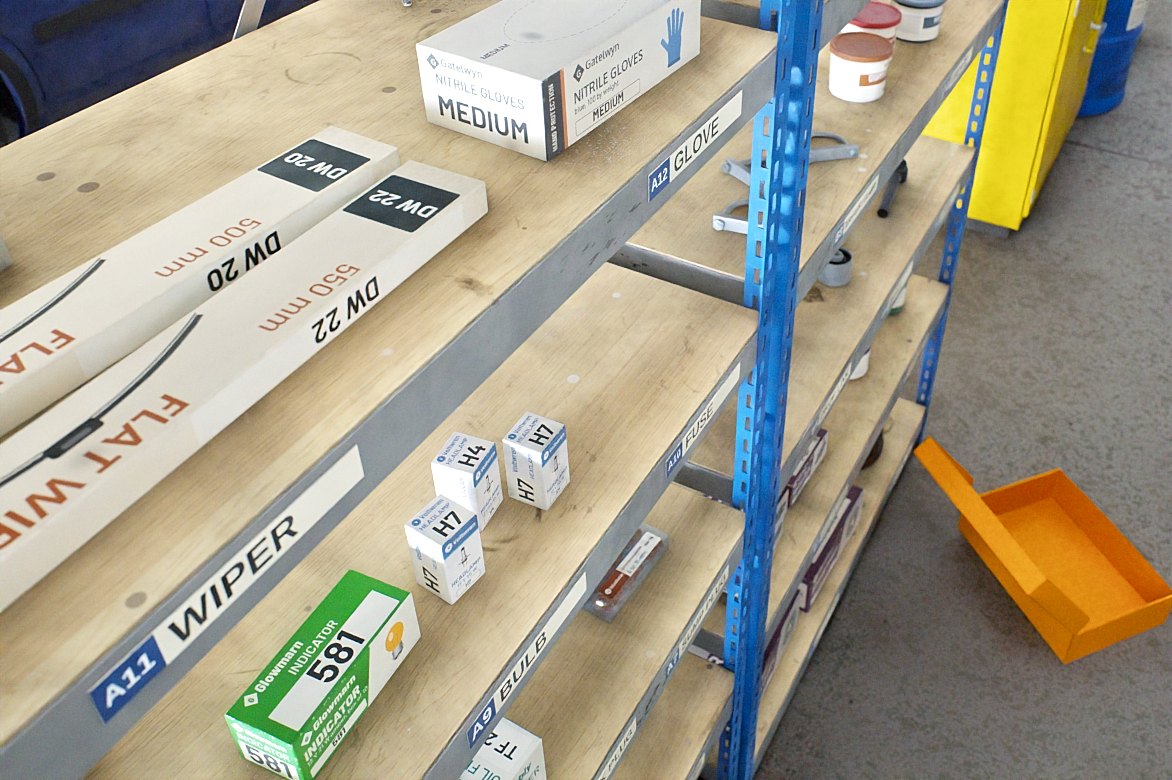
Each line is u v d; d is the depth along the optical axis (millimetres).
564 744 1165
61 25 3168
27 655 470
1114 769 2089
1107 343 3153
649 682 1228
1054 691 2223
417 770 785
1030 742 2130
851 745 2113
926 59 1810
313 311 629
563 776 1136
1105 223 3682
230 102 890
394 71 946
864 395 2167
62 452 533
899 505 2621
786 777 2057
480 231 747
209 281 668
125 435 543
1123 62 4260
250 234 691
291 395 608
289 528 559
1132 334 3191
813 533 1874
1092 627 2235
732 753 1729
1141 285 3394
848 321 1778
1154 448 2807
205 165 808
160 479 552
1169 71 4694
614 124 879
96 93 3384
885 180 1572
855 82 1653
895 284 1869
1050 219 3692
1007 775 2073
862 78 1648
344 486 592
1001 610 2381
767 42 1019
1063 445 2806
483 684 843
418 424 643
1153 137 4196
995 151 3429
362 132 856
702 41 1017
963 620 2357
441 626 884
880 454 2560
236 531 530
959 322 3213
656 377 1140
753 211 1169
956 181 2155
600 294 1255
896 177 2106
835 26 1154
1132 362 3087
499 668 854
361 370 627
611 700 1209
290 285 648
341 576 921
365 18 1037
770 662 2014
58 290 638
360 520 972
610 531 976
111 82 3416
